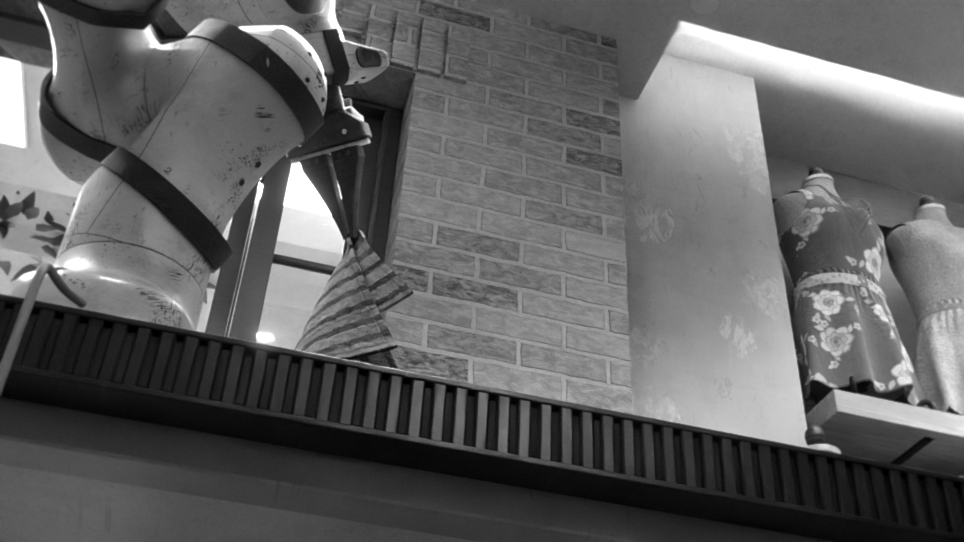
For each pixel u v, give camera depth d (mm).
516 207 2694
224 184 861
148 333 585
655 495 628
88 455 583
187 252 811
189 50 891
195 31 915
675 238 3079
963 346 3139
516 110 2897
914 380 3088
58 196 3789
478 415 614
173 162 834
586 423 631
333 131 1242
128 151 832
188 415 578
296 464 609
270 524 720
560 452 616
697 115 3421
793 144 3850
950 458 2930
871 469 672
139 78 895
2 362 513
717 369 2845
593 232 2721
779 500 642
